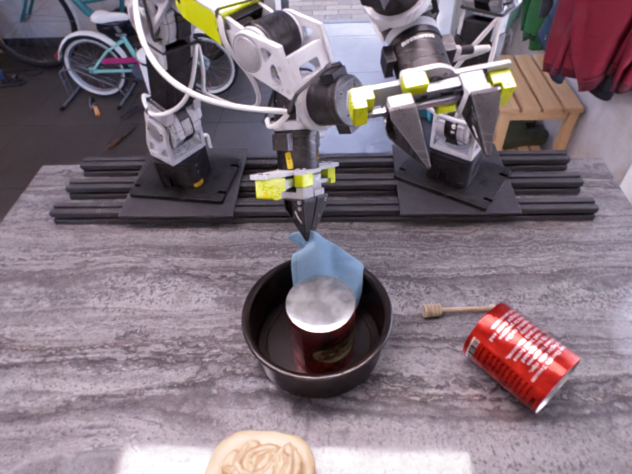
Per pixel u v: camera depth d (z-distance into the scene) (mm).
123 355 673
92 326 710
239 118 2836
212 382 638
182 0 551
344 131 547
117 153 2627
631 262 757
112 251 820
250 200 901
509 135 2214
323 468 555
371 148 2566
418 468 551
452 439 573
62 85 3226
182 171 830
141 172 916
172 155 801
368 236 821
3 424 608
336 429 587
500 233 814
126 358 669
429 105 458
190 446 579
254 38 506
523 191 875
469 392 614
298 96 524
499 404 601
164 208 839
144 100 783
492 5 632
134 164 947
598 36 1502
